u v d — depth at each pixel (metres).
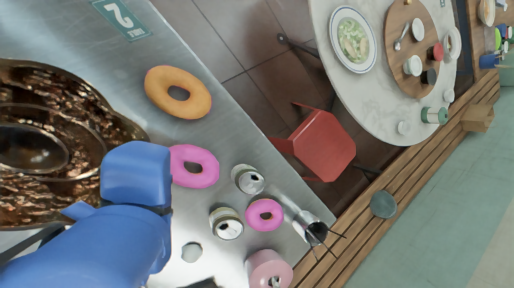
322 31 0.584
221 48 0.832
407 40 0.792
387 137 0.920
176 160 0.404
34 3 0.252
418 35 0.822
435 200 1.575
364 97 0.769
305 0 1.019
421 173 1.645
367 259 1.398
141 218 0.222
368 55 0.714
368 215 1.326
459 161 1.802
